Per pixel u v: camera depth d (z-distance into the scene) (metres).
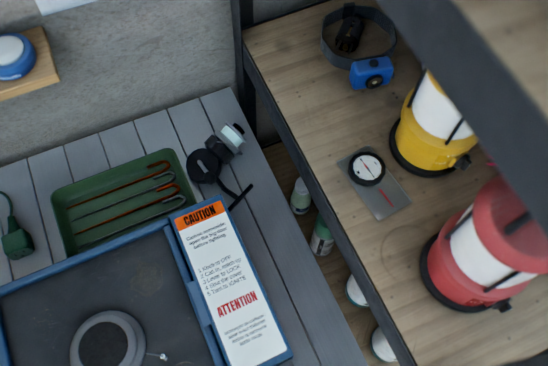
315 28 0.760
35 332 0.615
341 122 0.685
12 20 0.616
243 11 0.732
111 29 0.694
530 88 0.244
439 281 0.557
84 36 0.685
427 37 0.297
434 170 0.638
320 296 0.704
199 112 0.842
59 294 0.635
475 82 0.270
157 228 0.665
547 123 0.232
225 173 0.791
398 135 0.642
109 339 0.586
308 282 0.713
